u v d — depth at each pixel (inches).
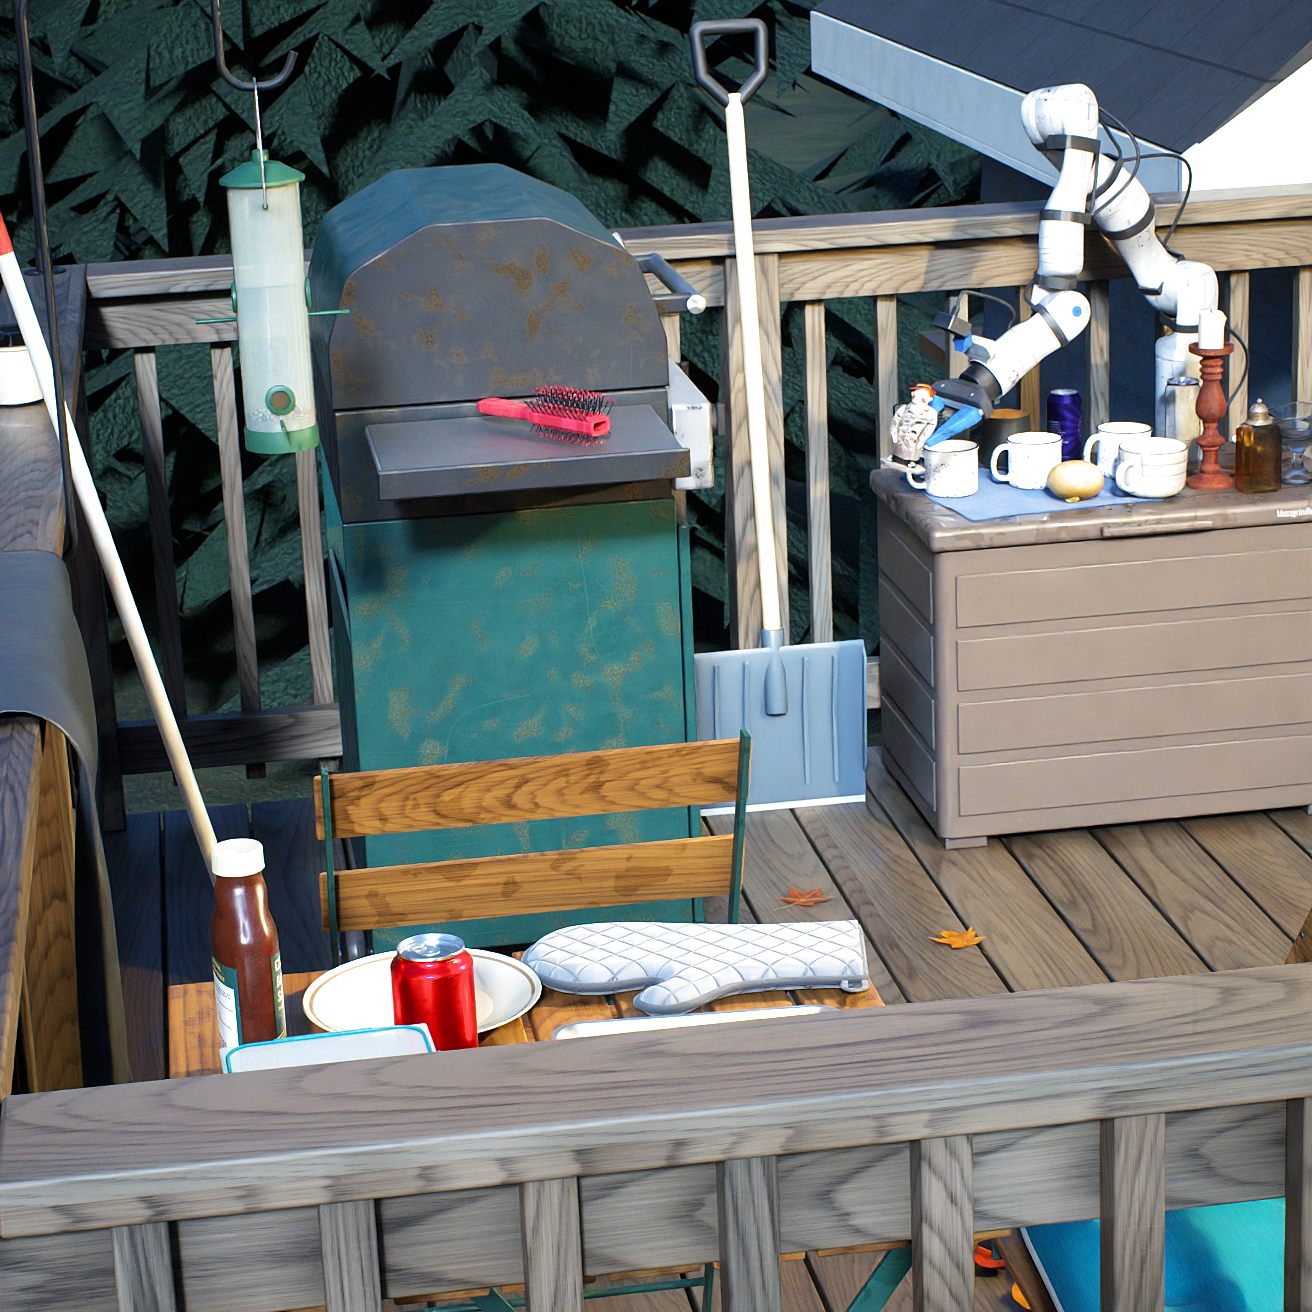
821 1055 77.20
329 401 168.62
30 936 139.81
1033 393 211.25
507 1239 76.68
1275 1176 79.59
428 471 153.92
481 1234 76.53
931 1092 75.37
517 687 170.15
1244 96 213.18
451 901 117.33
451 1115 74.75
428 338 164.04
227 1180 73.11
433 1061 77.84
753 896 190.78
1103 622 194.02
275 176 132.52
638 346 165.94
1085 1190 78.84
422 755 170.38
